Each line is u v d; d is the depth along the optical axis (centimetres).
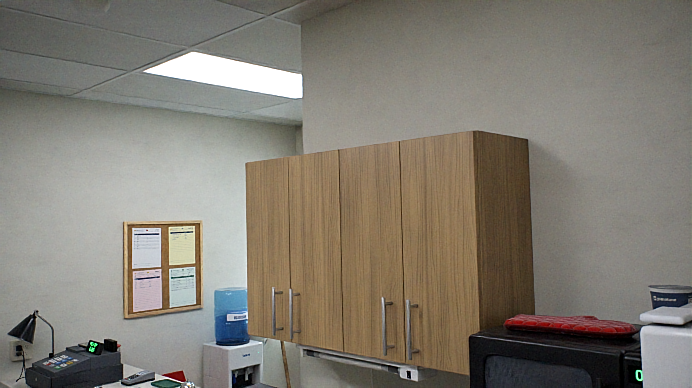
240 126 490.2
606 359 124.6
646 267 159.7
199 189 459.2
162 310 429.6
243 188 489.0
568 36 176.0
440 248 167.9
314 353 208.9
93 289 397.0
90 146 400.8
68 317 384.6
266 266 221.3
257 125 502.8
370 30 230.3
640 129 161.5
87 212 397.0
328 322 198.1
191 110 451.4
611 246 166.1
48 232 378.7
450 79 204.3
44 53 296.3
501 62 191.0
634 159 162.4
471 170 161.5
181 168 449.1
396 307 178.4
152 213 430.3
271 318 218.6
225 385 428.0
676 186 155.1
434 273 169.2
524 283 177.2
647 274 159.5
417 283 173.2
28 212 370.9
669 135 156.5
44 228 377.1
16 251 364.8
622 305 163.7
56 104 386.4
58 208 383.8
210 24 259.3
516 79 187.2
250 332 227.0
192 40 281.1
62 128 388.3
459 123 201.4
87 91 378.9
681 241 154.0
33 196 373.4
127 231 414.8
